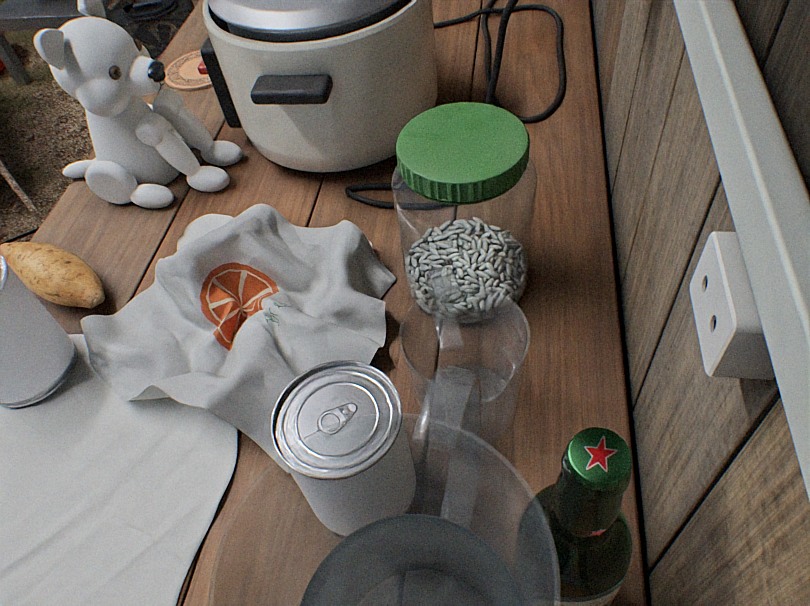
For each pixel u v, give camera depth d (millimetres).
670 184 406
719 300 228
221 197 689
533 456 465
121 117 645
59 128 2446
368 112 616
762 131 231
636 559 412
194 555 440
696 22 299
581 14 866
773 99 249
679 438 359
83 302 580
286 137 636
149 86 615
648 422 437
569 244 596
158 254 641
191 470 482
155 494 473
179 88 836
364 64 577
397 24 572
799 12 229
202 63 703
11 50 2594
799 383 179
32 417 528
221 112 796
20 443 512
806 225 200
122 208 693
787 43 238
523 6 883
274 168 713
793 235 198
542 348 524
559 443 469
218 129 773
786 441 223
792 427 182
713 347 232
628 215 548
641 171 501
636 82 538
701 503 325
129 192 674
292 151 649
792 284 187
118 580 435
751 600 247
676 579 351
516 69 794
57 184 2217
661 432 401
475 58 837
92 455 499
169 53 907
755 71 256
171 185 711
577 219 616
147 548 447
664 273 411
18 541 459
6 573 445
